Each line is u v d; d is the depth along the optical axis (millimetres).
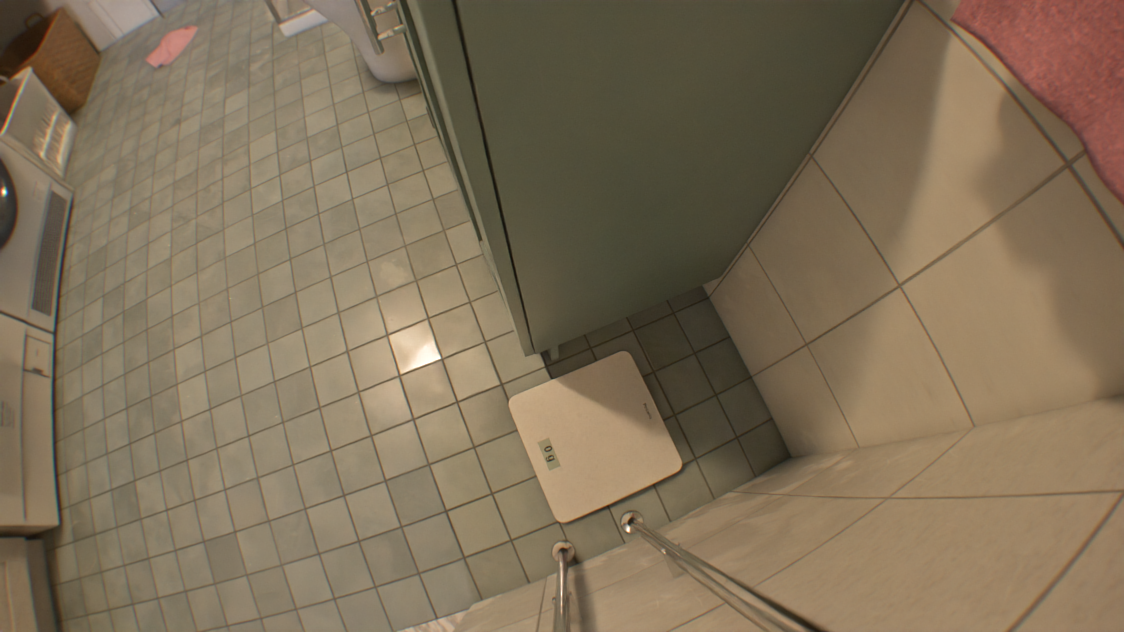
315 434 901
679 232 604
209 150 1210
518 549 820
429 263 1040
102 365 957
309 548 814
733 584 294
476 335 977
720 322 977
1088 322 247
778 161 522
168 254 1076
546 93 290
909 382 492
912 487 367
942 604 183
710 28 283
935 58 308
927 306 431
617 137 364
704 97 356
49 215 1046
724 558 478
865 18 318
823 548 360
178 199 1146
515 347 966
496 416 915
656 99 337
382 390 936
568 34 250
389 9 467
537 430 880
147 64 1440
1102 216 215
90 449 871
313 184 1136
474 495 858
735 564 441
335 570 799
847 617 231
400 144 1173
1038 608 131
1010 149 275
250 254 1064
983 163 306
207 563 789
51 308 988
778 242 676
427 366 954
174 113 1295
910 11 308
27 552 708
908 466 426
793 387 780
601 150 373
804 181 563
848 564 302
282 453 885
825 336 641
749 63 333
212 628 735
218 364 958
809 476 639
